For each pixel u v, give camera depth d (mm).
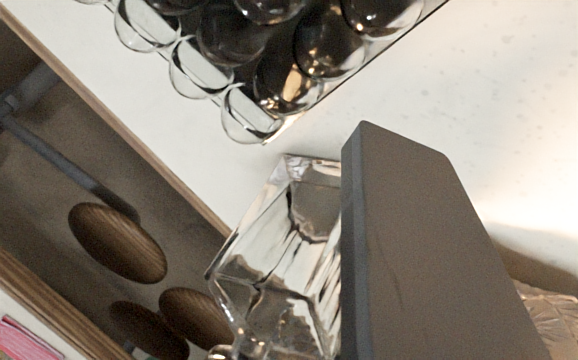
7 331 1440
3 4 608
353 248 92
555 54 387
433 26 412
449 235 101
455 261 96
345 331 82
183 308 1704
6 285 1264
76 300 3471
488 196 494
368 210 95
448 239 100
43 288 1302
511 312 93
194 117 594
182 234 2385
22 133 1658
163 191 2228
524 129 435
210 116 582
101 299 3279
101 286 3149
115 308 1958
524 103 421
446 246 98
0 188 2870
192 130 610
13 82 2178
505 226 508
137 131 655
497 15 386
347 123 509
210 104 570
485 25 395
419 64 437
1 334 1472
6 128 1658
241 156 603
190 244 2412
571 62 386
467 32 404
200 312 1670
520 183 470
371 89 473
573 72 390
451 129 464
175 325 1815
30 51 2000
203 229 2286
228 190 654
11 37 1994
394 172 108
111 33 564
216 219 706
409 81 451
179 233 2391
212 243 2328
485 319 89
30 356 1514
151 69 574
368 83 470
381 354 74
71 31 589
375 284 83
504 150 456
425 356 77
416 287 87
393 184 104
